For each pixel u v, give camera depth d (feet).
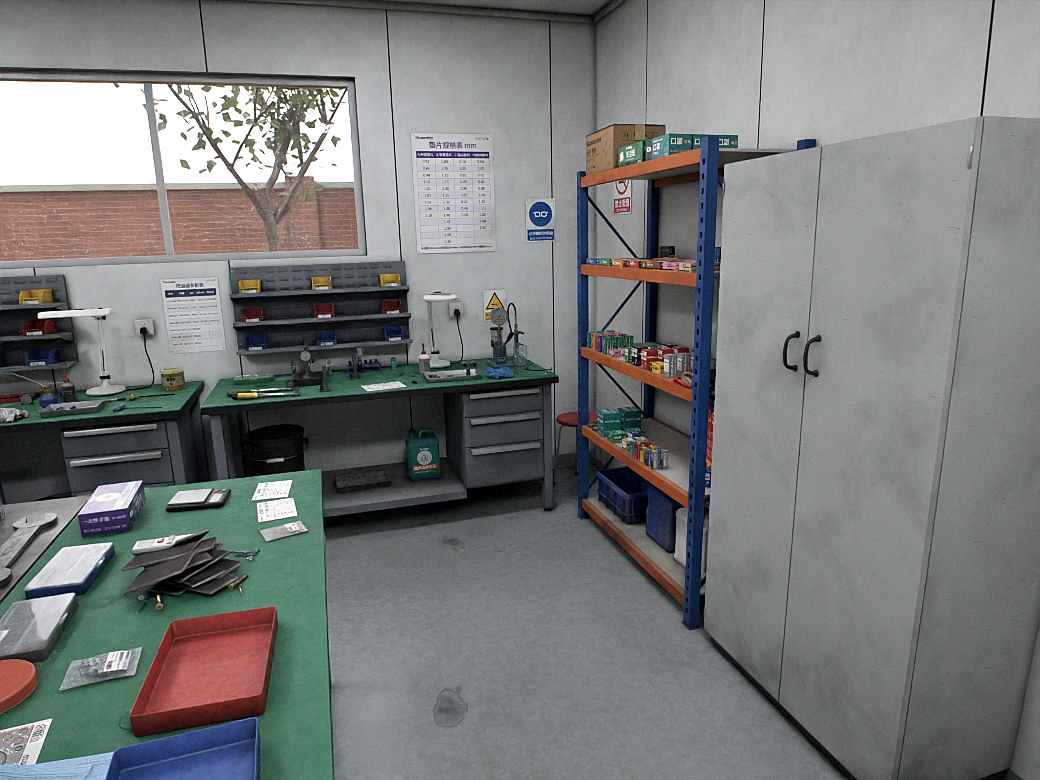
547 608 9.343
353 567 10.676
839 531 5.938
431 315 13.473
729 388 7.390
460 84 12.680
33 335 10.996
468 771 6.482
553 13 12.809
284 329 12.640
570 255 14.052
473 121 12.897
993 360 4.854
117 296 11.766
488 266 13.596
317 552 5.366
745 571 7.399
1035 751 5.808
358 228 12.895
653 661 8.102
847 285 5.593
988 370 4.861
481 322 13.805
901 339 5.112
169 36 11.151
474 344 13.863
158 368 12.213
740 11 8.840
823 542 6.150
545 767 6.507
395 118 12.476
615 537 10.854
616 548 11.090
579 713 7.245
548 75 13.120
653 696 7.479
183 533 5.781
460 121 12.827
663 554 10.004
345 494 12.091
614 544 11.237
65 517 6.185
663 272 8.582
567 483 14.094
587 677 7.842
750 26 8.675
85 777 3.058
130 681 3.798
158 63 11.190
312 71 11.900
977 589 5.349
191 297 12.108
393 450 13.846
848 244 5.540
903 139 4.922
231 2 11.306
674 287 11.179
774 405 6.665
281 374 12.838
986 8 5.648
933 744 5.620
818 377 6.027
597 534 11.634
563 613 9.207
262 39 11.563
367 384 11.712
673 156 8.086
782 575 6.774
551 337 14.324
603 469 12.134
